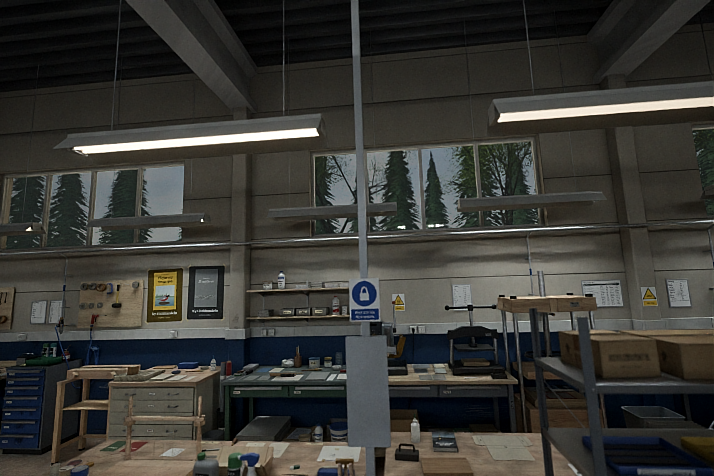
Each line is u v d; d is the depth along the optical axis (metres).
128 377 3.831
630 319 4.056
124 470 1.988
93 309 4.801
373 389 1.689
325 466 2.037
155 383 3.755
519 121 1.934
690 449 1.321
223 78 4.148
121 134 2.007
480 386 3.424
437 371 3.788
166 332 4.617
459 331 3.820
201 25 3.809
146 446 2.389
